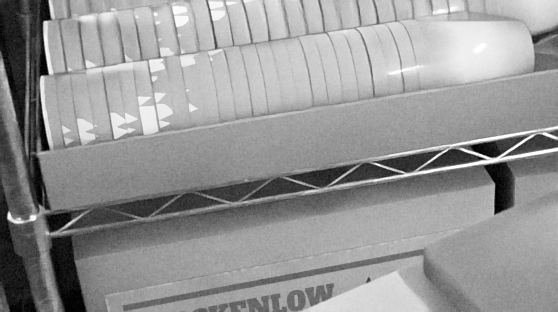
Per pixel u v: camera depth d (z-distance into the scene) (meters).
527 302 0.376
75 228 0.991
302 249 1.069
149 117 0.959
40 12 1.168
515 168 1.090
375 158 1.003
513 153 1.112
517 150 1.116
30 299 1.539
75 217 1.081
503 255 0.397
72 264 1.576
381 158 1.004
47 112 0.951
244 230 1.044
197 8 1.056
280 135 0.971
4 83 0.894
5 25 1.365
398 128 0.988
